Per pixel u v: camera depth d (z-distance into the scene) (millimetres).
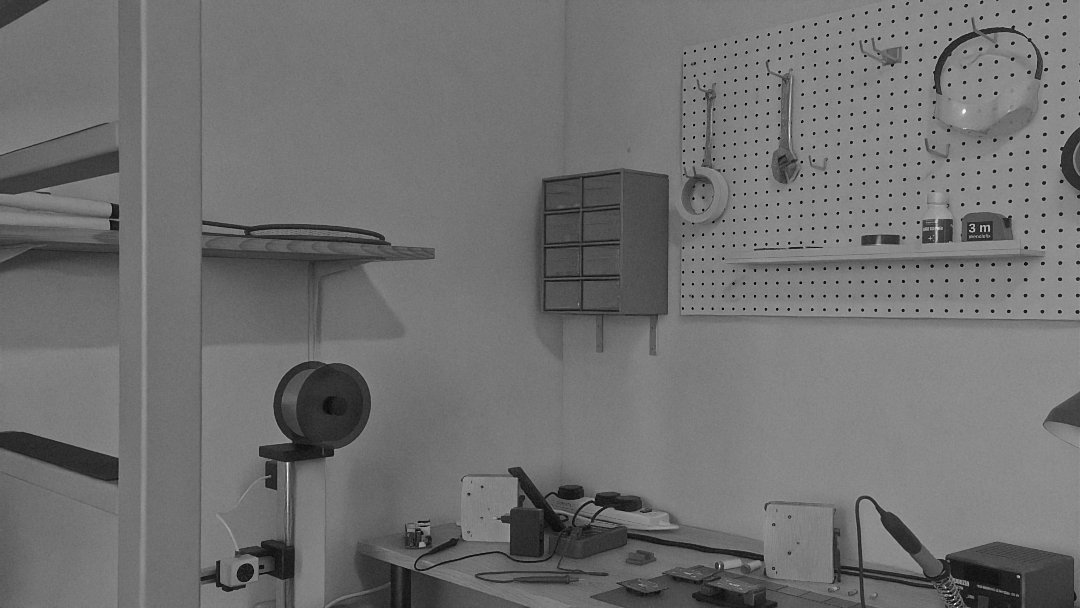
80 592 1647
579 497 2229
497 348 2266
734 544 1951
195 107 726
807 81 1913
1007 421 1674
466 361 2203
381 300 2046
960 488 1730
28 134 1585
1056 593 1488
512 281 2295
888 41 1797
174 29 715
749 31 2031
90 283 1651
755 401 2023
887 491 1824
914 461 1788
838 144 1867
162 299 710
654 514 2073
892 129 1792
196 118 726
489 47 2240
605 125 2310
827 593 1627
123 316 725
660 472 2198
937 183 1734
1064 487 1613
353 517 2006
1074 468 1603
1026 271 1631
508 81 2280
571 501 2213
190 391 725
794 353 1959
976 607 1484
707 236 2079
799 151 1925
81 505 1646
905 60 1775
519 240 2309
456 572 1749
